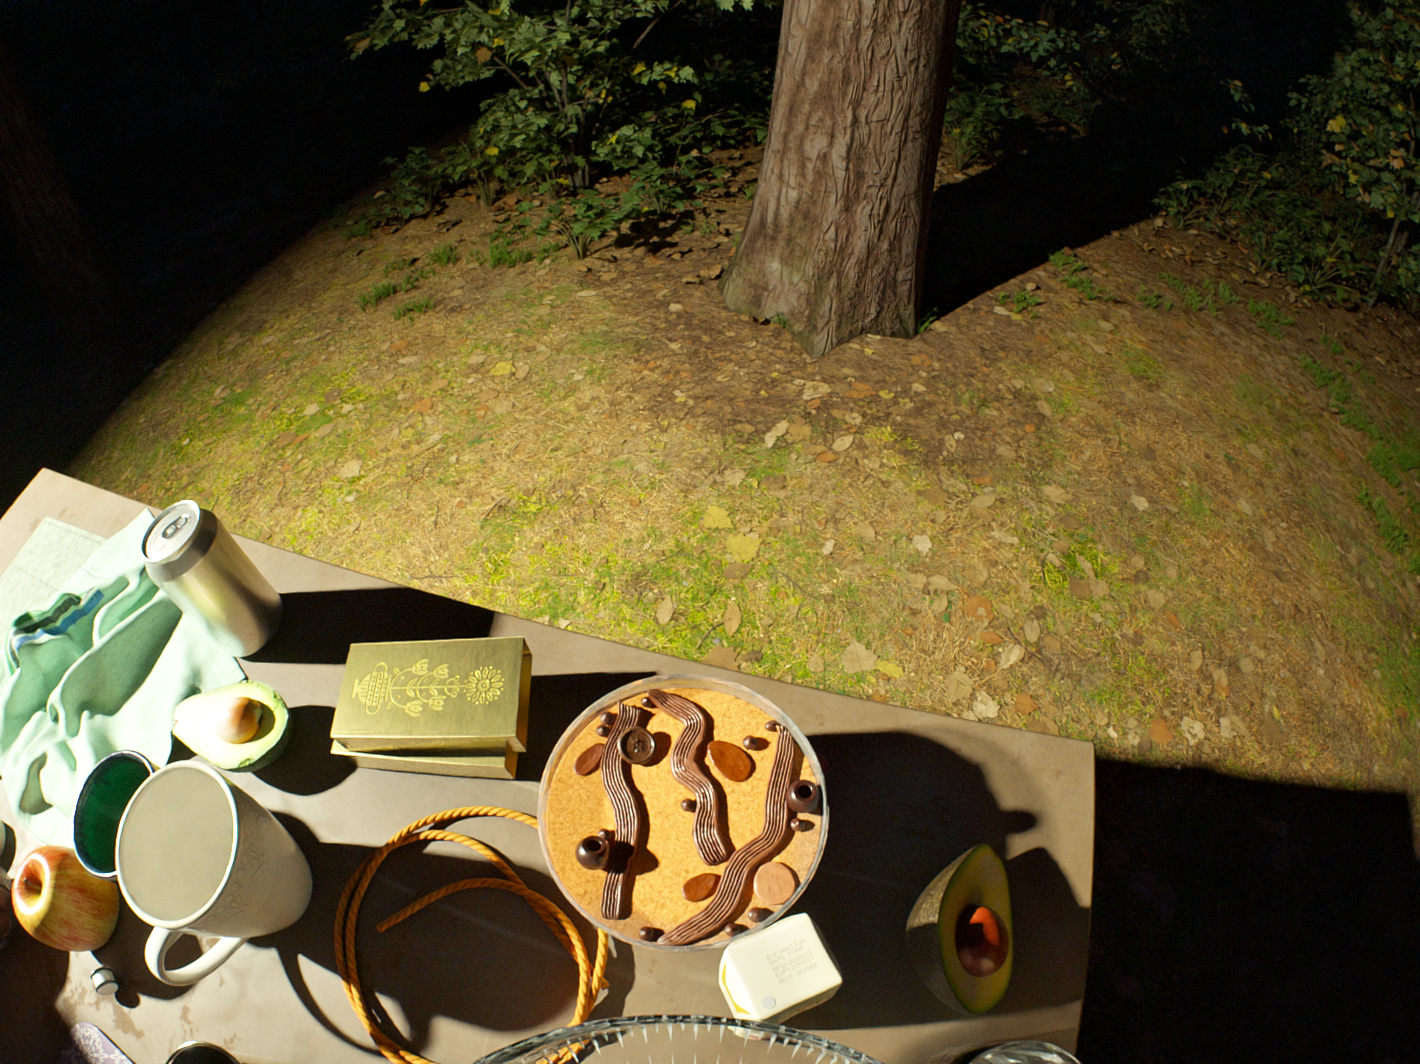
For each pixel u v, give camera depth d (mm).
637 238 2683
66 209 2125
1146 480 1706
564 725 398
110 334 2637
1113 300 2378
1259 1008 795
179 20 13081
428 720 350
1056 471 1729
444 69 2618
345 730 344
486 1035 279
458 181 3346
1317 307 2597
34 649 369
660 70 2435
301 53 3737
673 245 2628
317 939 305
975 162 3415
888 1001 288
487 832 354
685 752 315
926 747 382
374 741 347
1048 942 298
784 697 408
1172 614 1406
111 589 438
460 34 2166
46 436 2121
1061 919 306
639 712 328
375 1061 263
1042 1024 269
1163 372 2074
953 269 2500
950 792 362
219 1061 212
